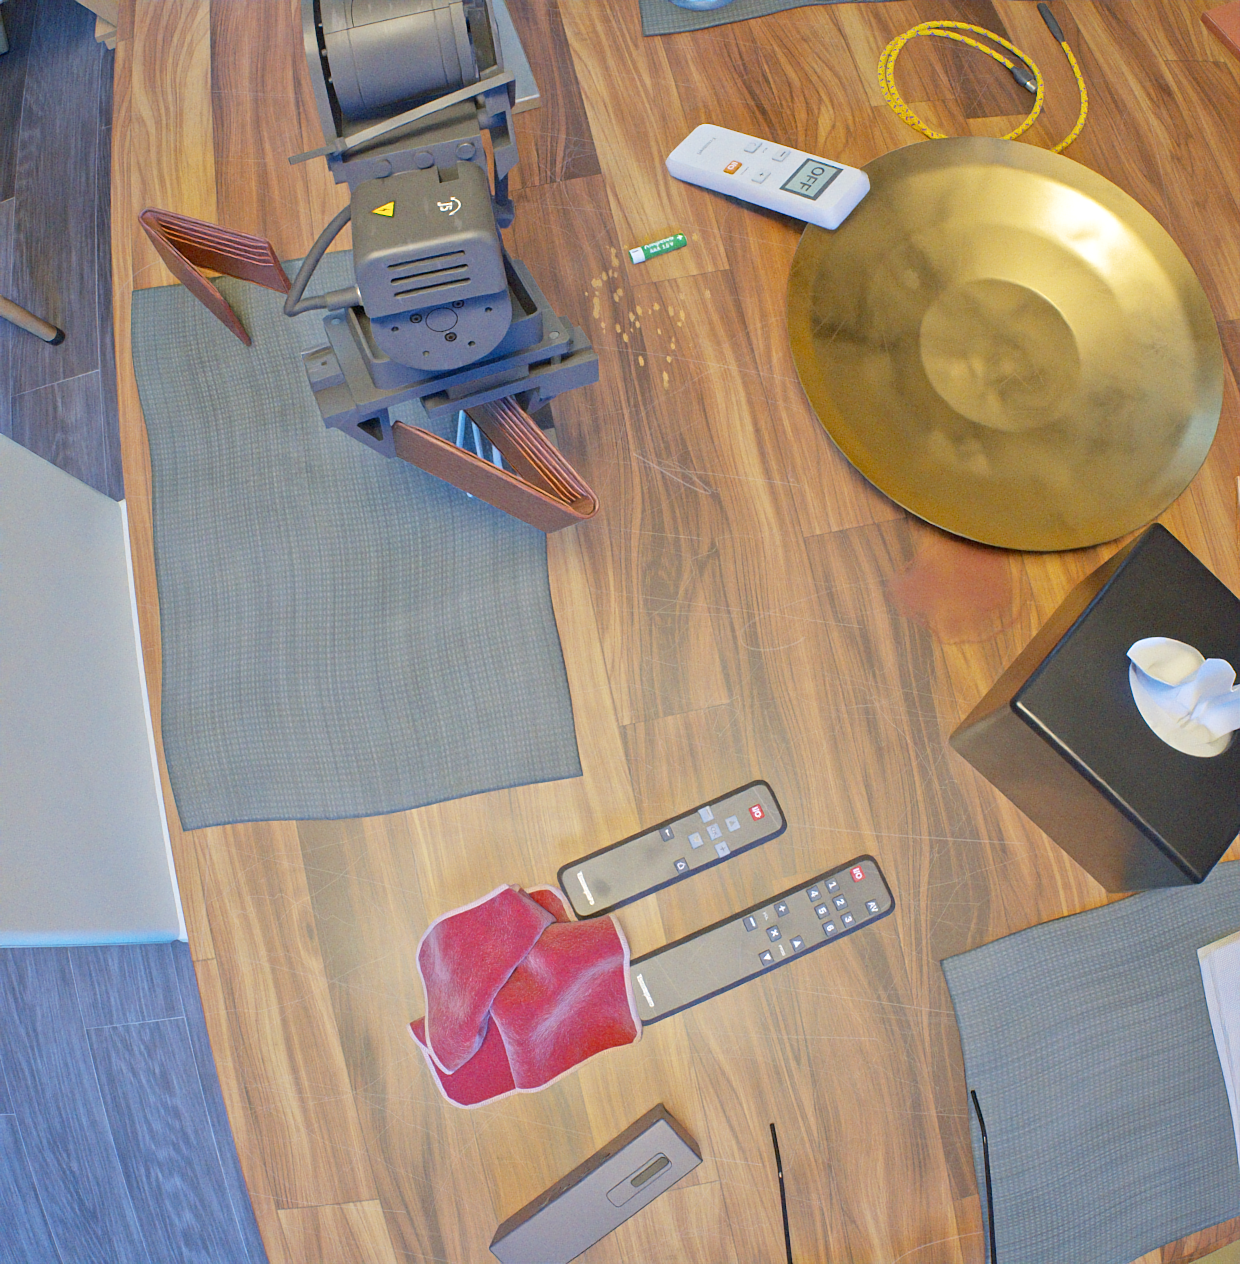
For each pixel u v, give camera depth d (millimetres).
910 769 869
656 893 851
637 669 884
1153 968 834
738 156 927
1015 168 932
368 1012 833
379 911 848
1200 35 1015
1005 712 736
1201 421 881
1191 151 982
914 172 929
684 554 901
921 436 906
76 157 1839
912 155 923
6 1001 1554
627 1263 794
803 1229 799
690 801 864
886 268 934
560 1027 818
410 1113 818
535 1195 805
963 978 834
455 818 862
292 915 847
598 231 957
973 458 904
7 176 1835
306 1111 817
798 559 901
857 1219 800
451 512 906
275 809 859
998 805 863
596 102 984
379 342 518
